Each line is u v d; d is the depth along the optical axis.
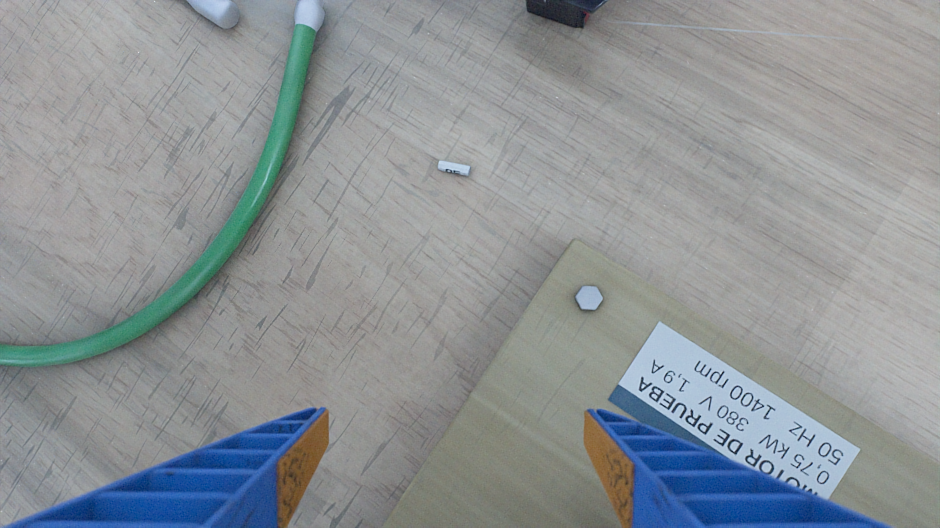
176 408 0.274
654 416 0.216
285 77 0.272
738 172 0.243
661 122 0.251
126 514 0.102
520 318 0.231
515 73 0.266
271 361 0.269
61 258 0.296
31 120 0.311
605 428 0.150
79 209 0.298
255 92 0.289
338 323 0.265
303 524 0.256
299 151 0.280
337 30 0.285
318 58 0.285
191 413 0.272
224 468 0.127
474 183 0.263
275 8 0.293
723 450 0.211
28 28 0.320
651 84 0.254
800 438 0.207
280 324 0.270
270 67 0.289
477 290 0.256
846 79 0.240
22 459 0.285
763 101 0.245
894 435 0.220
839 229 0.233
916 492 0.198
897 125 0.234
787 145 0.241
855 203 0.233
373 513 0.251
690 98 0.250
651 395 0.217
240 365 0.271
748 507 0.104
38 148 0.308
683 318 0.219
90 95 0.306
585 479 0.218
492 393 0.228
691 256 0.242
